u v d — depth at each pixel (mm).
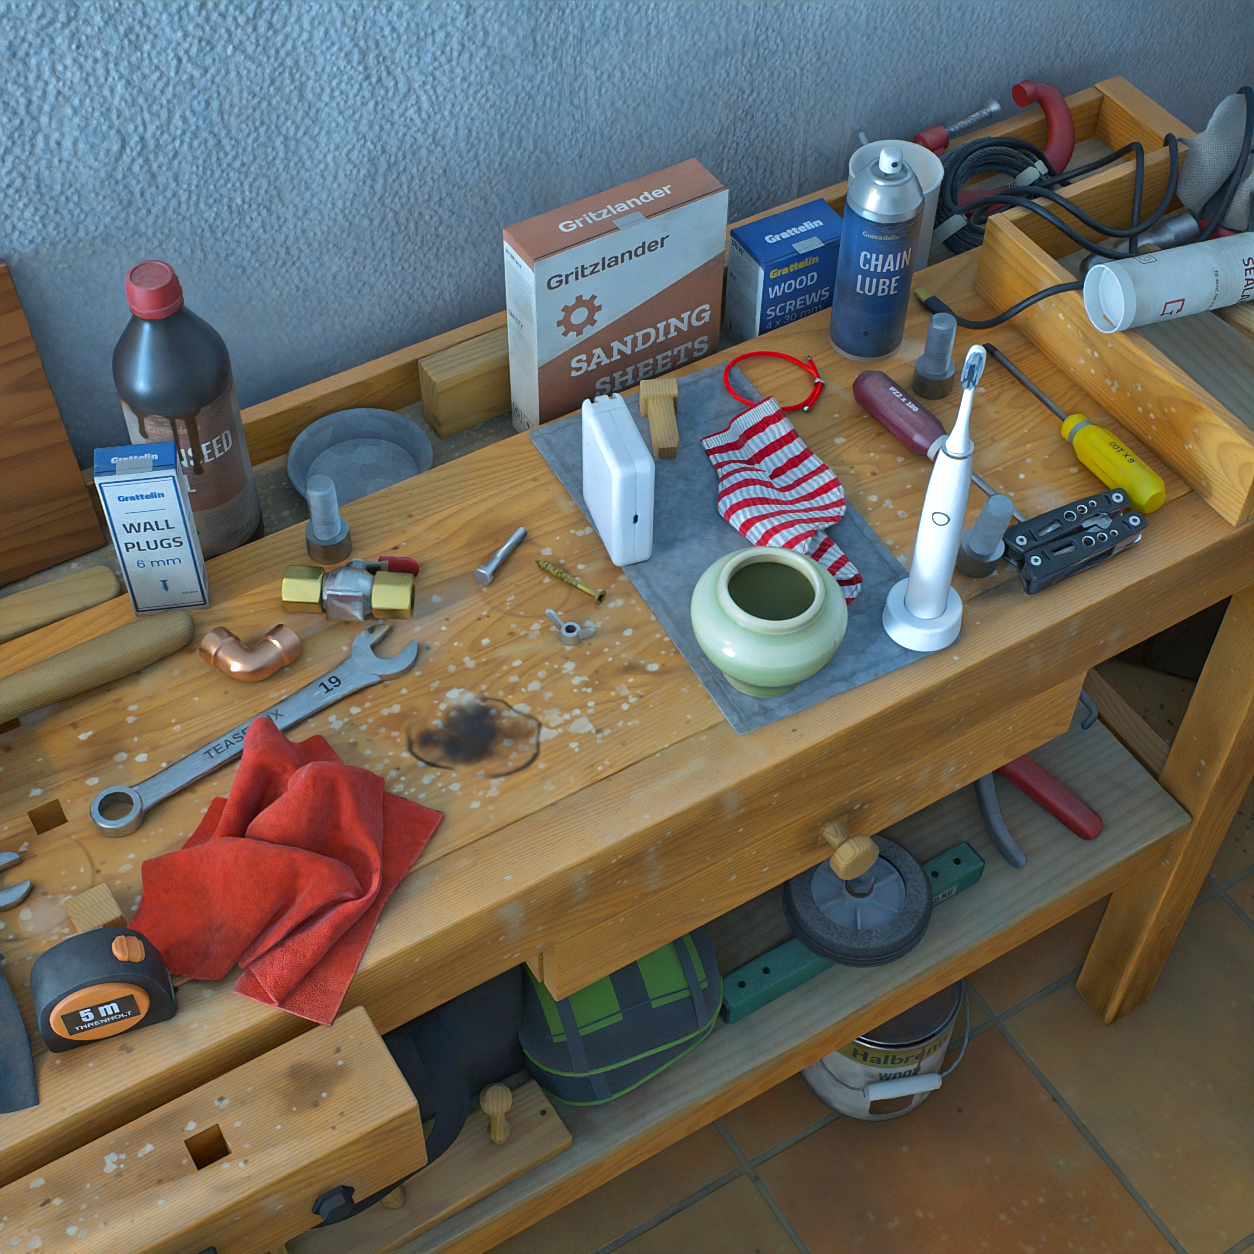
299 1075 1033
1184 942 2078
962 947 1614
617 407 1234
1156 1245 1855
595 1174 1546
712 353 1431
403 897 1107
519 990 1433
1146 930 1857
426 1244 1440
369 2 1232
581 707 1200
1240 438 1265
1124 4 1648
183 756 1171
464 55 1301
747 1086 1596
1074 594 1267
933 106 1605
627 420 1226
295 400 1382
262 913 1066
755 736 1187
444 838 1134
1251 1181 1900
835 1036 1627
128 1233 975
